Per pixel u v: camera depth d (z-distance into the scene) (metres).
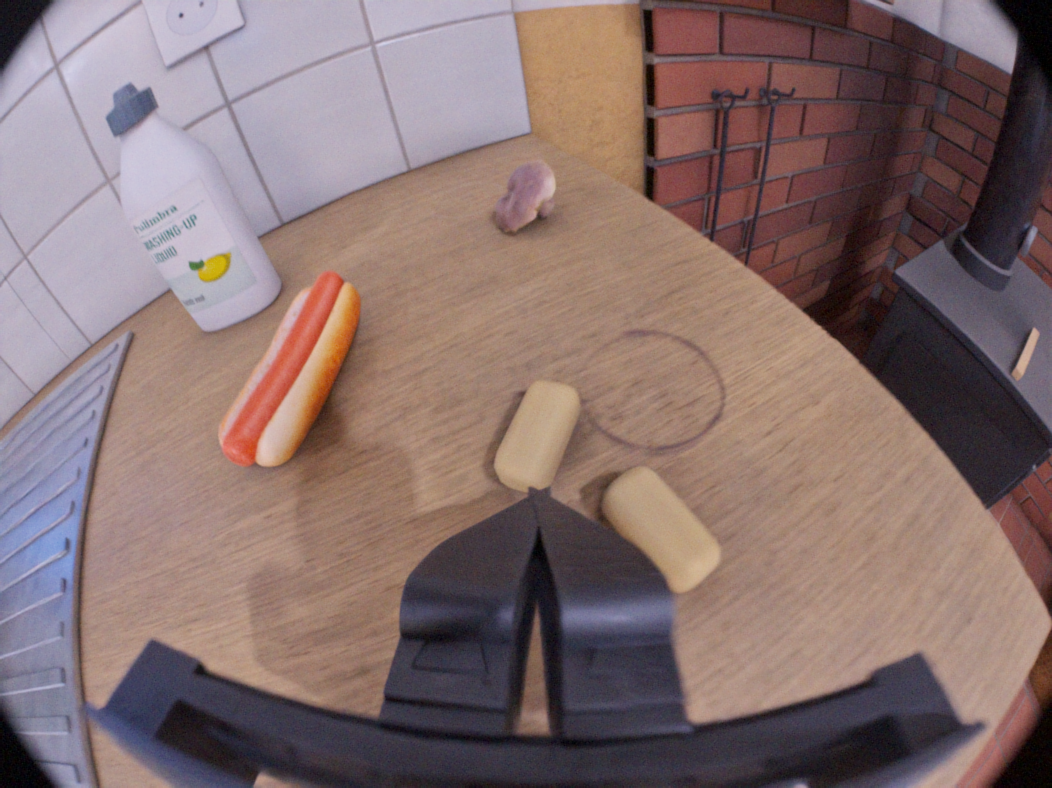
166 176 0.193
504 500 0.179
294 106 0.319
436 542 0.171
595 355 0.222
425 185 0.391
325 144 0.362
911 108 0.626
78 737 0.091
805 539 0.146
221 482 0.202
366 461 0.200
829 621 0.123
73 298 0.301
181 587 0.163
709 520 0.160
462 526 0.174
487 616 0.064
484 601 0.066
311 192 0.390
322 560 0.170
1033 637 0.076
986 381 0.397
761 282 0.242
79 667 0.125
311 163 0.368
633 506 0.146
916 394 0.545
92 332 0.339
